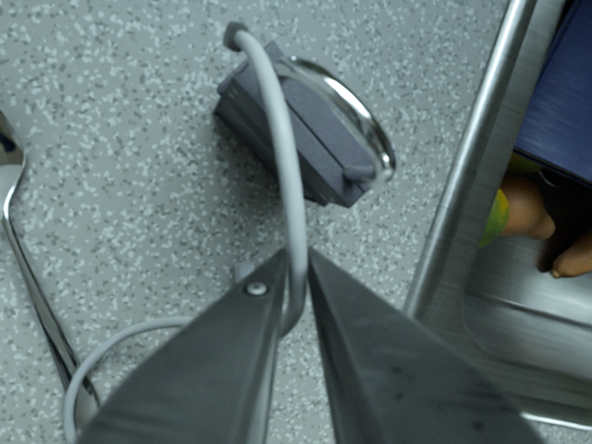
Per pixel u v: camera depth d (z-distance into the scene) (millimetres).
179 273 234
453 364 64
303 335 257
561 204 521
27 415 226
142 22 211
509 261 516
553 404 310
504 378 296
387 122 249
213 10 218
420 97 252
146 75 215
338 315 79
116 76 212
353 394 66
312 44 232
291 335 255
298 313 116
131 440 51
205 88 222
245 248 241
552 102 384
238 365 65
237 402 58
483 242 413
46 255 217
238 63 224
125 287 228
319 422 269
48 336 217
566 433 321
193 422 54
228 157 231
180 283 235
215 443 51
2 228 201
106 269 225
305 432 268
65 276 220
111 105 213
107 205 220
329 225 250
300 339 257
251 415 66
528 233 468
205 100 223
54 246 217
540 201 433
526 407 303
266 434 90
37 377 225
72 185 215
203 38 219
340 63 237
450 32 250
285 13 226
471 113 260
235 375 63
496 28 257
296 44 230
